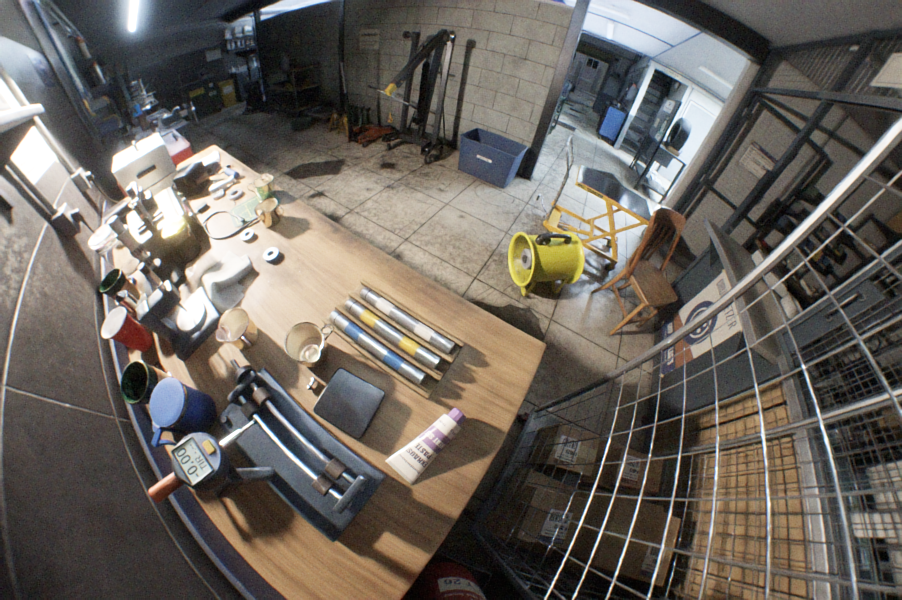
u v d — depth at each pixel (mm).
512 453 917
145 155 477
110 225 247
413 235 1962
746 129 1203
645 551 369
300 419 329
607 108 4917
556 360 1442
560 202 2659
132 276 386
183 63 2855
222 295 447
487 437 382
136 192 370
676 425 936
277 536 200
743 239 1743
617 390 1327
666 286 1408
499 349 502
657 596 266
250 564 152
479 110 2607
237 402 293
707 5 756
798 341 416
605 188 1736
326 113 3385
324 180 2313
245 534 183
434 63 2195
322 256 587
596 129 6093
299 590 149
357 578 186
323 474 258
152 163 517
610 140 5111
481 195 2467
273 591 132
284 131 3137
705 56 1647
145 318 257
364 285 539
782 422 372
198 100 3435
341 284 545
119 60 1593
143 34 1711
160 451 198
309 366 394
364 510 268
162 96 2854
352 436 333
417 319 502
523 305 1684
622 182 3597
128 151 485
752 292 750
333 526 225
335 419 344
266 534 196
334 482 257
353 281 555
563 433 813
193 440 131
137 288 388
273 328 443
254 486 243
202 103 3569
